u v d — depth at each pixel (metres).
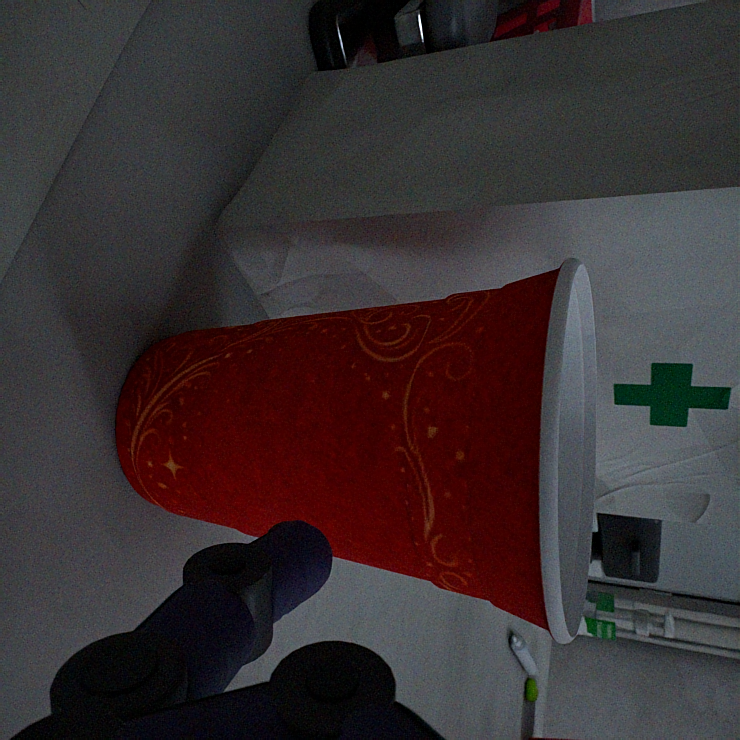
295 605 0.094
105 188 0.156
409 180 0.183
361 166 0.198
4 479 0.133
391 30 0.299
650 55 0.187
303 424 0.130
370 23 0.278
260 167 0.212
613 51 0.194
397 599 0.346
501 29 0.453
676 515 0.252
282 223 0.186
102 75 0.153
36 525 0.140
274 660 0.232
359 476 0.124
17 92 0.133
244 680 0.215
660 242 0.157
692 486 0.238
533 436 0.104
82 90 0.148
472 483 0.111
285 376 0.136
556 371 0.104
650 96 0.174
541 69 0.201
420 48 0.240
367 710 0.054
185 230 0.183
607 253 0.164
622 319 0.182
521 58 0.207
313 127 0.223
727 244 0.152
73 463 0.149
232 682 0.209
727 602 1.866
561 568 0.155
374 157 0.199
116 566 0.162
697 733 1.787
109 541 0.160
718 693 1.823
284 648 0.238
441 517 0.116
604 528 0.667
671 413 0.208
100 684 0.065
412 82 0.221
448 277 0.188
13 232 0.132
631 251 0.162
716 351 0.181
